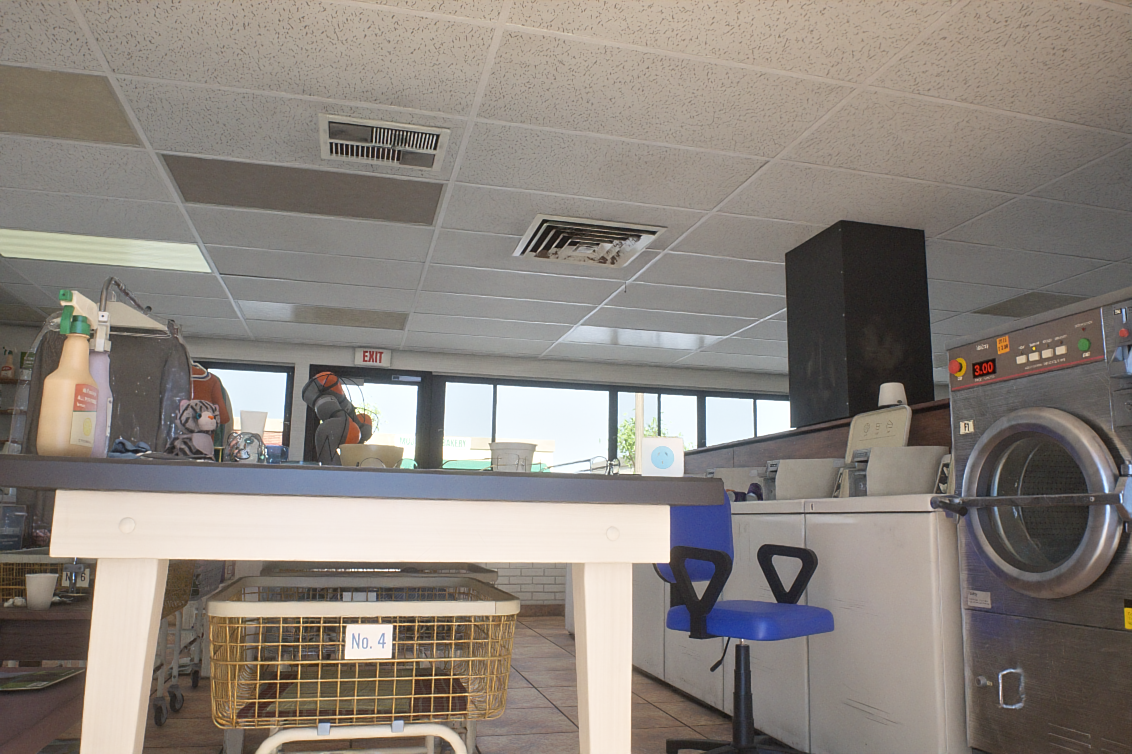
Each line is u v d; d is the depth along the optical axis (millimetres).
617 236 4250
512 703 3751
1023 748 1990
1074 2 2262
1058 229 4026
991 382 2177
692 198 3755
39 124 3094
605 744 1347
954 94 2784
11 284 5326
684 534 2731
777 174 3474
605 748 1346
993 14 2332
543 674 4472
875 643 2501
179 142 3247
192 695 3736
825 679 2749
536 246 4594
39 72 2719
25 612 2116
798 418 4250
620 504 1398
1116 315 1812
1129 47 2462
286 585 2025
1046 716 1930
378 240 4390
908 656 2348
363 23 2444
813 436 4155
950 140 3120
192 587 3635
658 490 1392
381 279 5117
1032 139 3092
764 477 3766
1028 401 2053
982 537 2082
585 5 2345
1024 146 3152
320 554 1265
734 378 8001
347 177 3585
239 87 2817
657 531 1406
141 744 1226
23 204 3894
